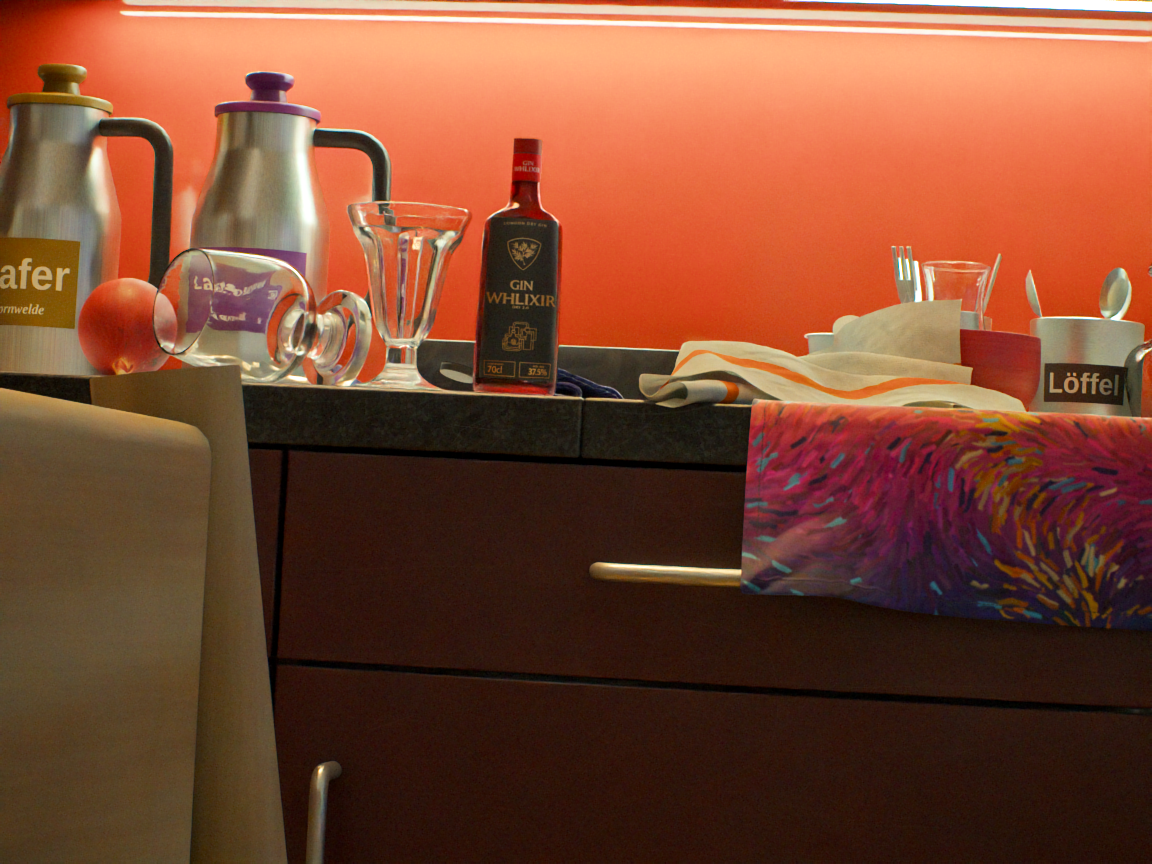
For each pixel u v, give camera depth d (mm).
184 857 571
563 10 2639
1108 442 2007
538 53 2641
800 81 2603
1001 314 2565
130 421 535
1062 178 2562
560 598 2069
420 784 2078
